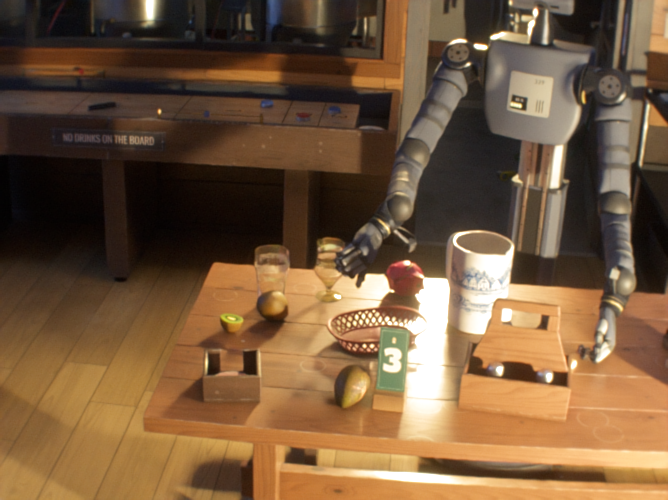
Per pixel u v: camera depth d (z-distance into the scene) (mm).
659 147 4549
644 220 4705
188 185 4837
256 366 2203
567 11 2610
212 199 4856
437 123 2749
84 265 4527
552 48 2681
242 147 3995
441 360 2367
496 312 2149
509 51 2733
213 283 2698
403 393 2154
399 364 2132
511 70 2740
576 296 2711
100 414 3415
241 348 2382
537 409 2134
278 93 4546
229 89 4557
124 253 4310
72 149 4058
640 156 4508
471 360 2208
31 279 4367
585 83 2640
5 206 4778
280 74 4574
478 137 6582
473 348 2281
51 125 4022
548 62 2682
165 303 4217
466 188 5663
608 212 2613
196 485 3080
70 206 4936
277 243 4844
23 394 3497
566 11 2611
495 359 2194
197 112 4249
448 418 2137
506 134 2794
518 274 3144
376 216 2457
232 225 4903
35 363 3703
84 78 4595
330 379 2270
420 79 4526
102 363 3736
